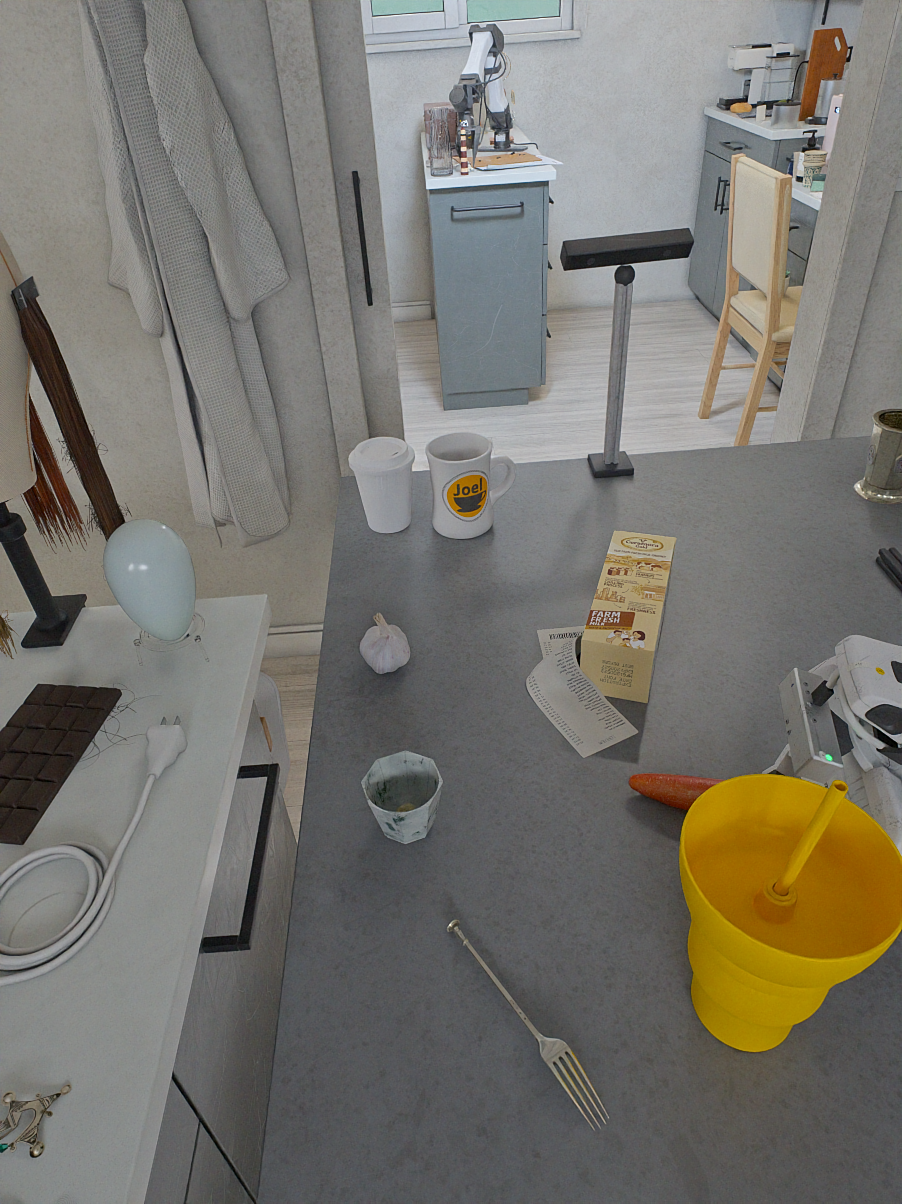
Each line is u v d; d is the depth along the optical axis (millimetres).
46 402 1670
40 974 545
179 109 1229
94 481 744
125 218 1353
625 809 710
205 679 782
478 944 617
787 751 680
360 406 1692
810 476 1157
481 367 3203
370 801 664
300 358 1636
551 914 633
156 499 1823
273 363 1640
